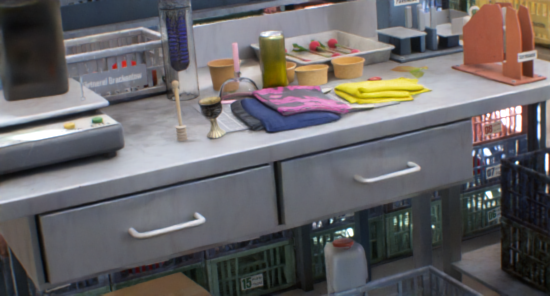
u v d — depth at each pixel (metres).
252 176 1.845
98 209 1.729
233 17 3.034
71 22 2.419
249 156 1.822
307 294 3.300
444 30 2.456
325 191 1.921
